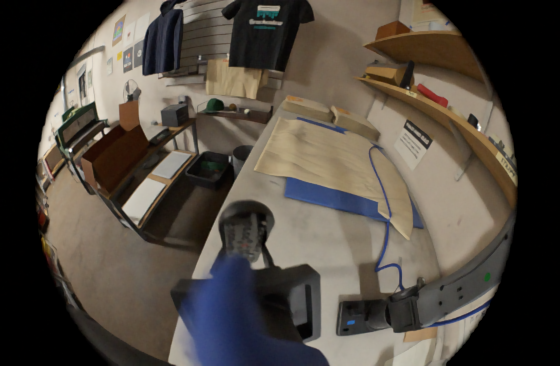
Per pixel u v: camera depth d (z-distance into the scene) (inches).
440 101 8.72
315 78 40.55
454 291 2.03
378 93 32.70
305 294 3.77
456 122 6.05
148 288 27.78
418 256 12.40
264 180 16.88
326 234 13.35
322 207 15.61
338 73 37.50
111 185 21.99
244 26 23.71
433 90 13.89
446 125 10.87
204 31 28.89
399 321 4.24
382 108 35.19
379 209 16.30
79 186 36.03
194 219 48.95
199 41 31.80
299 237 12.73
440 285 3.10
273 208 14.44
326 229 13.75
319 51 33.45
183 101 49.24
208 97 49.56
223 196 58.71
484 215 4.86
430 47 6.44
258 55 30.32
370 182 19.91
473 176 7.59
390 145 31.50
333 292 9.57
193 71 39.64
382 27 14.89
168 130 43.09
